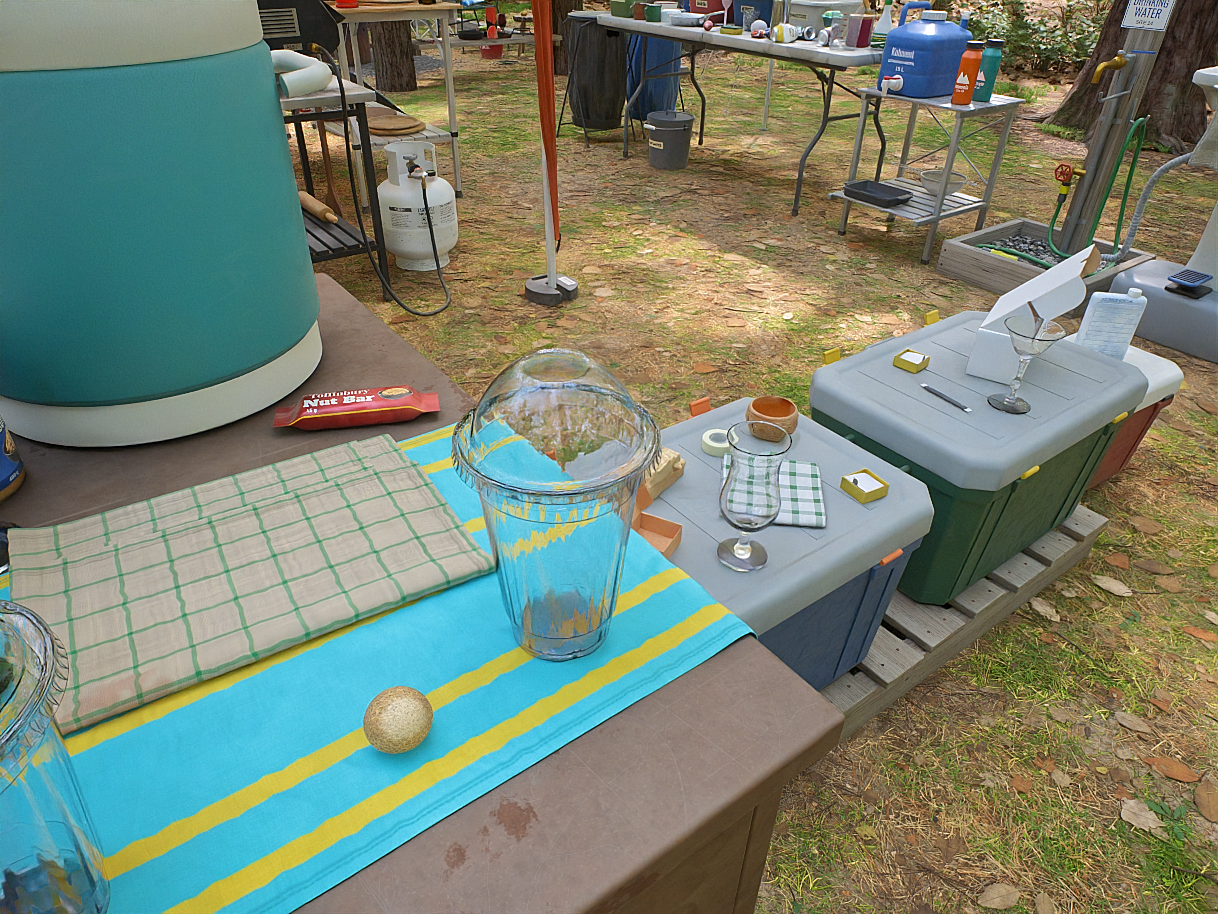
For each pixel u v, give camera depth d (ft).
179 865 1.105
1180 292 8.823
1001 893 3.907
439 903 1.073
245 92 1.793
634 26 14.113
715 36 12.706
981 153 16.662
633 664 1.420
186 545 1.637
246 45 1.797
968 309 9.856
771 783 1.269
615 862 1.125
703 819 1.184
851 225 12.503
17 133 1.526
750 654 1.449
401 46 20.607
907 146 12.063
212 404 1.981
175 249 1.757
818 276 10.686
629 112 16.852
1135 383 5.040
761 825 1.489
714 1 13.800
